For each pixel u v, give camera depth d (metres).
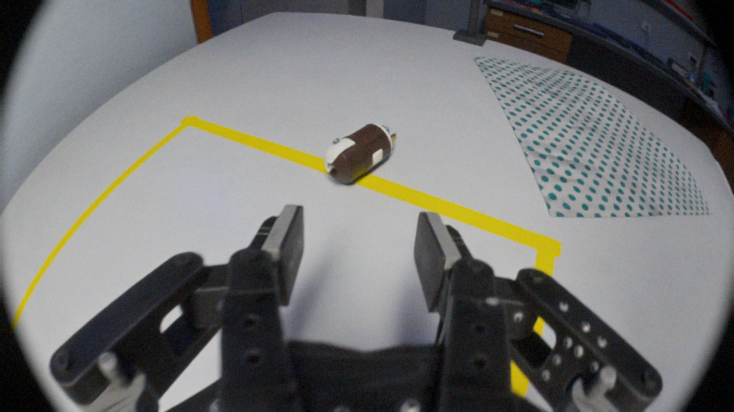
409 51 0.477
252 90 0.381
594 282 0.185
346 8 1.828
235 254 0.080
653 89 1.394
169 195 0.246
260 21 0.672
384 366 0.051
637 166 0.284
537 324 0.168
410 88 0.377
